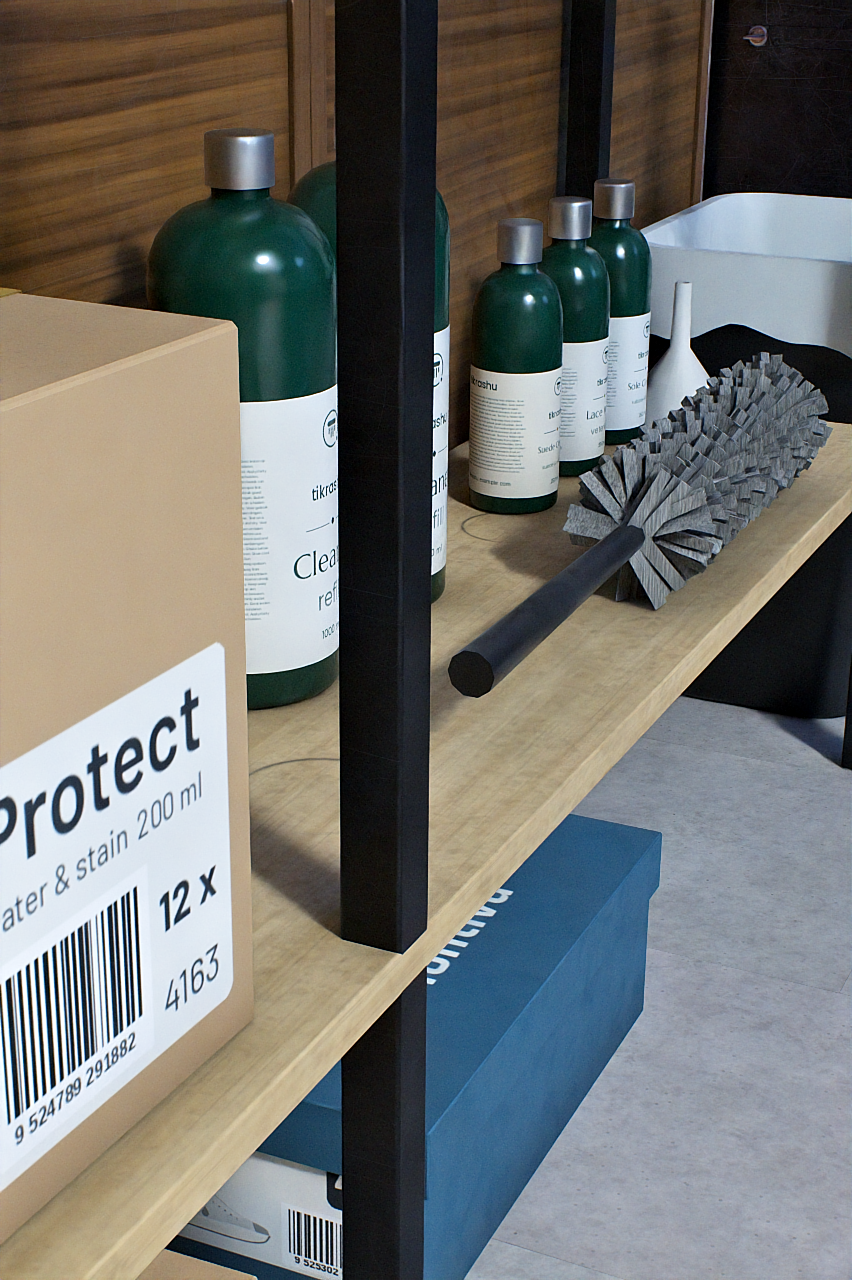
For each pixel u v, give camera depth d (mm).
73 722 565
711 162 2706
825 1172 1048
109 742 583
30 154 901
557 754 898
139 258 993
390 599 688
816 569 1535
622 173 1583
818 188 2657
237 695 642
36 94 898
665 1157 1058
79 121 930
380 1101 761
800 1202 1025
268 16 1065
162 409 577
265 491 900
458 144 1303
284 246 872
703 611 1068
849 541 1519
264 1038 682
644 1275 971
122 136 963
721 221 1684
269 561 912
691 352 1409
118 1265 584
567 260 1248
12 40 877
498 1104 959
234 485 619
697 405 1151
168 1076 646
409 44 623
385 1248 784
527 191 1418
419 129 639
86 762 574
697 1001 1201
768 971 1234
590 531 1063
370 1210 781
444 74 1267
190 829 631
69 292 945
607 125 1442
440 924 766
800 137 2646
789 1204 1023
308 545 920
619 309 1326
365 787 717
